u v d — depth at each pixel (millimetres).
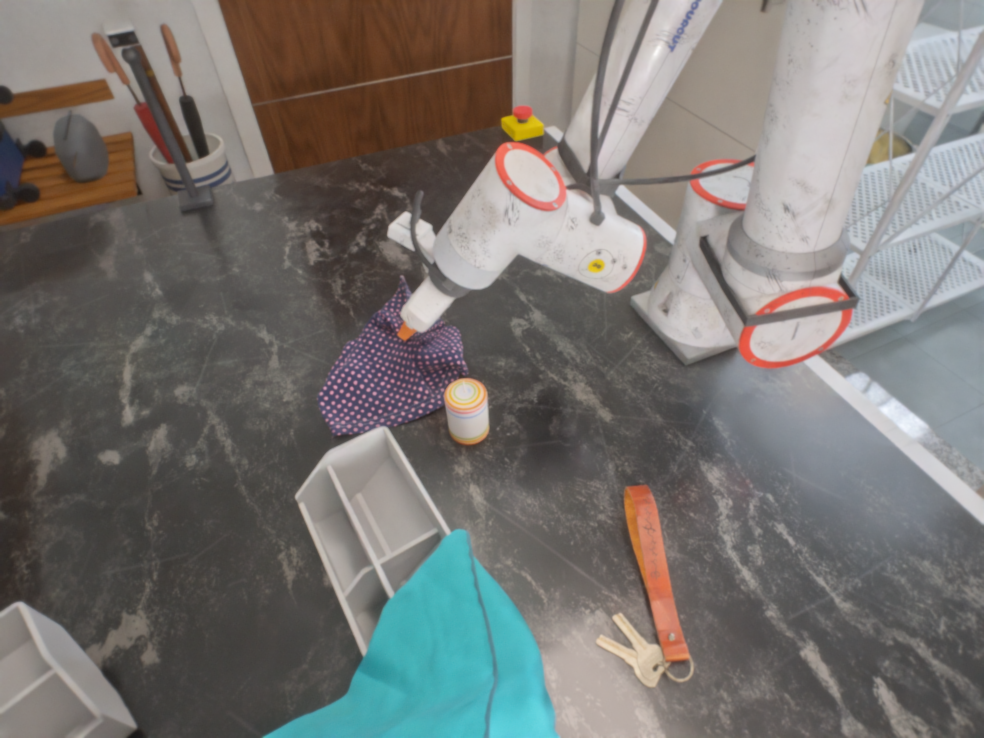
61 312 897
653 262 966
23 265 982
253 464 701
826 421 735
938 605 576
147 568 613
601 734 505
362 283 937
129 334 861
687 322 791
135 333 863
